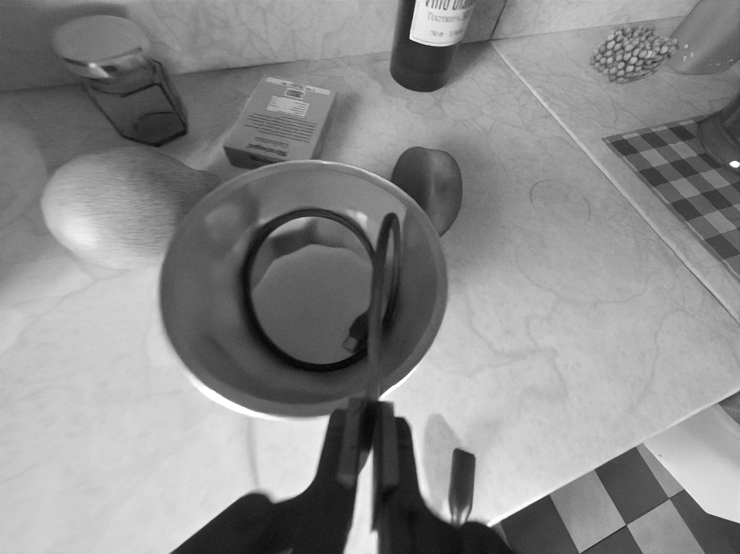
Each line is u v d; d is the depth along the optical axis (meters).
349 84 0.322
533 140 0.310
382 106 0.311
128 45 0.201
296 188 0.186
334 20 0.306
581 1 0.384
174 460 0.164
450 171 0.213
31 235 0.213
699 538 0.901
